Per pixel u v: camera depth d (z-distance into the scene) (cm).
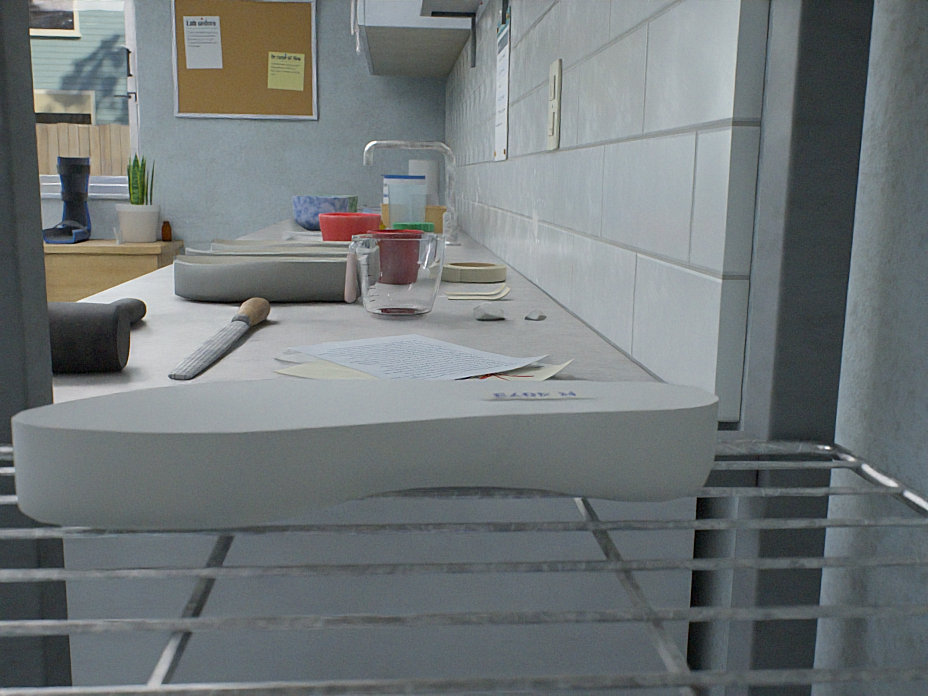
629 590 29.1
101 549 63.7
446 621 26.1
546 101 132.6
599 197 98.3
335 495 31.1
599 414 32.9
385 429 30.9
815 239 43.6
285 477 30.1
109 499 29.8
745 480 46.4
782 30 43.7
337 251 139.4
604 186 96.0
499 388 36.9
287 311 111.8
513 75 169.4
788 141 43.0
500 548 66.0
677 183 71.3
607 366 81.9
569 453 32.7
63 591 46.8
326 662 66.5
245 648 65.9
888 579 44.5
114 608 64.6
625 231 87.2
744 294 61.9
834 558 30.6
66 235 383.7
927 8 41.4
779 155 44.0
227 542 32.3
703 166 65.3
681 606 67.9
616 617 26.5
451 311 114.1
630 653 68.3
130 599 64.5
